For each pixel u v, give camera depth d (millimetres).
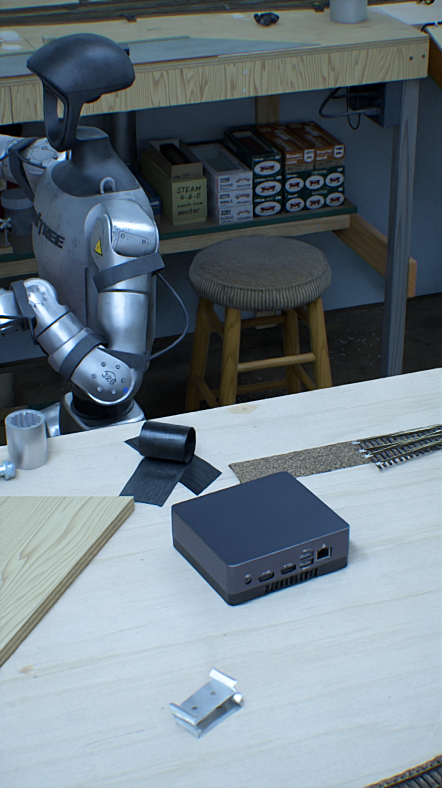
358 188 4029
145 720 1091
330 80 2889
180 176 3310
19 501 1337
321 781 1032
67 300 1949
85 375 1809
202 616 1205
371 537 1308
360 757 1053
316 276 3080
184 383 3816
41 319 1807
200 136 3792
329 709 1100
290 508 1272
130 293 1822
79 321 1953
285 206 3401
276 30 2966
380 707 1102
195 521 1254
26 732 1080
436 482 1391
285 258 3125
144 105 2779
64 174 1941
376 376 3842
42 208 1966
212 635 1183
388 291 3217
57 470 1417
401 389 1562
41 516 1314
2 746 1067
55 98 1926
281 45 2849
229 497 1289
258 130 3488
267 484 1308
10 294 1805
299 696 1114
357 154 3978
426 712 1096
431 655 1157
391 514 1342
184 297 4000
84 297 1927
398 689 1120
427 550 1289
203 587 1242
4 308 1797
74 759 1054
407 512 1344
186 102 2806
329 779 1033
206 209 3354
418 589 1237
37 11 3116
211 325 3316
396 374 3309
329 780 1032
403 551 1288
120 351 1819
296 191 3396
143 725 1086
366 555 1283
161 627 1193
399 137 3031
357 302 4205
